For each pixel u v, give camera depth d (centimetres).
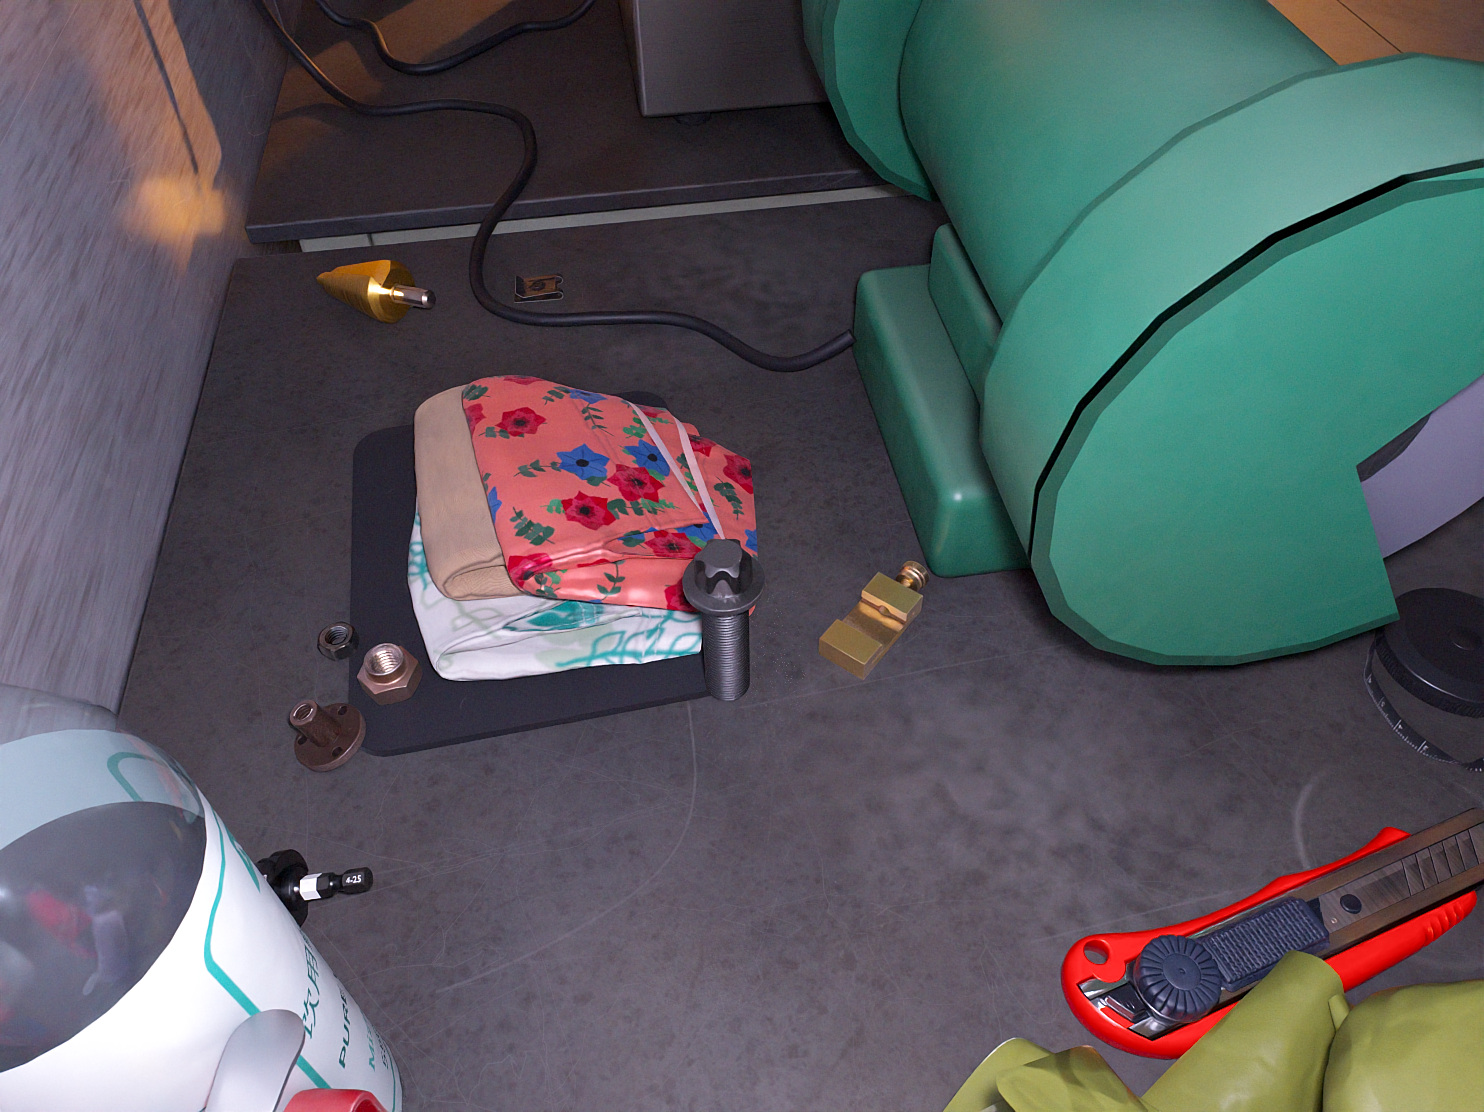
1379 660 41.5
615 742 39.5
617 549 41.5
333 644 41.2
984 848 36.7
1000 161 35.4
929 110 41.0
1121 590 31.5
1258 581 32.2
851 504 47.2
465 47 76.5
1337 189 23.4
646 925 35.1
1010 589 44.0
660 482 44.3
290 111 70.7
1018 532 30.6
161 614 43.7
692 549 42.5
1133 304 25.4
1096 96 32.5
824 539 45.9
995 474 31.9
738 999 33.5
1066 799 37.8
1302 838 36.8
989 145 36.2
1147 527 29.6
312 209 63.0
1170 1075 30.7
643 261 59.2
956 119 38.5
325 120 69.9
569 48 76.2
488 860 36.6
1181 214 25.4
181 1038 19.7
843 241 60.3
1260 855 36.4
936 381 44.7
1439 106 24.3
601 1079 32.1
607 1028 33.0
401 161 66.4
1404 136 23.7
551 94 71.8
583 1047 32.6
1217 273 24.0
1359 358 26.2
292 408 51.7
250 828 37.5
